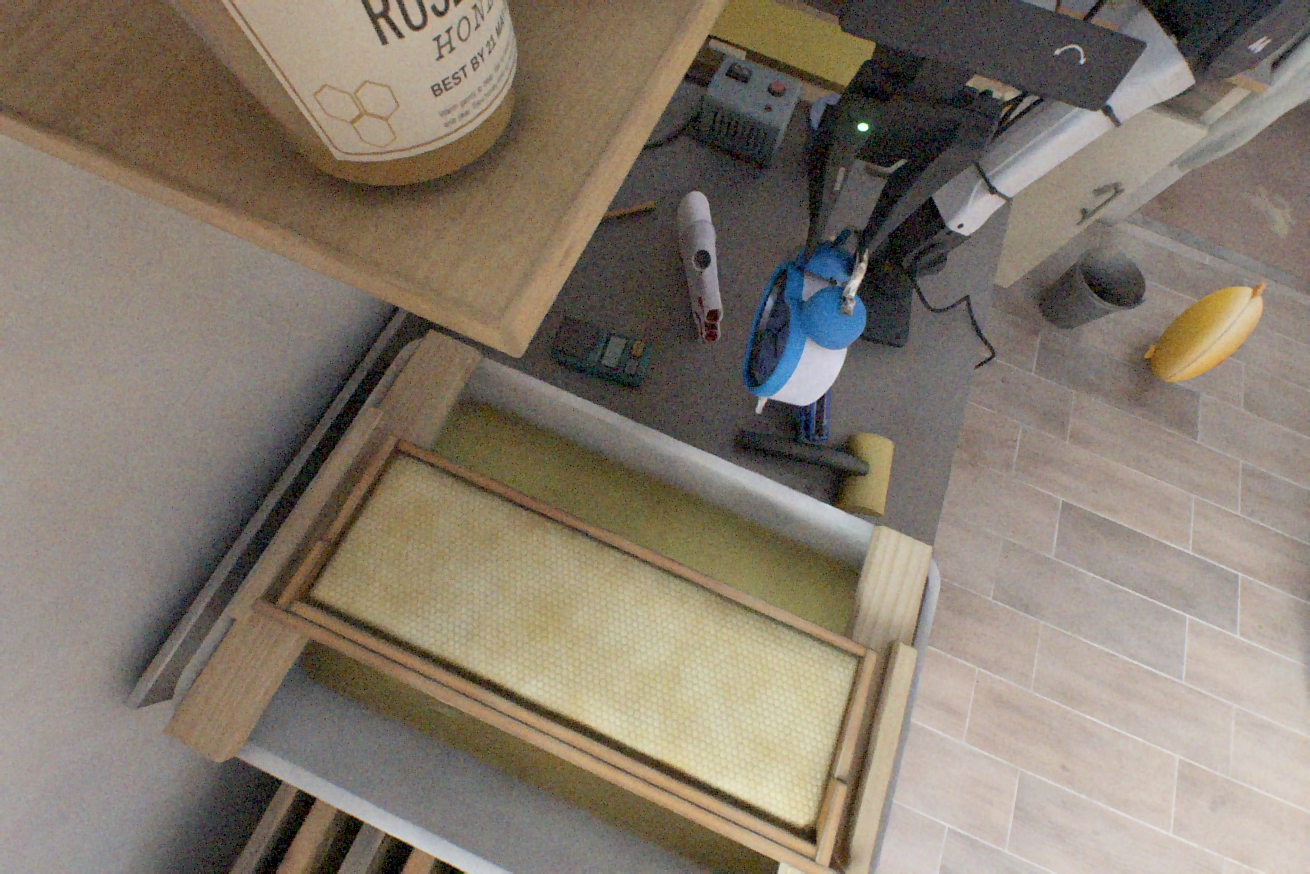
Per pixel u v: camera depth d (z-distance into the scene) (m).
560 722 0.352
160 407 0.360
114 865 0.488
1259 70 0.979
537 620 0.367
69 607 0.354
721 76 0.669
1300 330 1.784
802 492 0.575
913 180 0.299
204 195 0.139
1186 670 1.376
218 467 0.425
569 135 0.155
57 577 0.338
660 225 0.677
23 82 0.146
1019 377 1.632
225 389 0.403
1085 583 1.432
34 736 0.364
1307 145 2.105
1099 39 0.195
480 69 0.123
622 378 0.579
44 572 0.329
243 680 0.367
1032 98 0.812
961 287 0.683
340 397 0.498
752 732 0.355
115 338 0.316
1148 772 1.287
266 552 0.412
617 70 0.165
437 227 0.141
